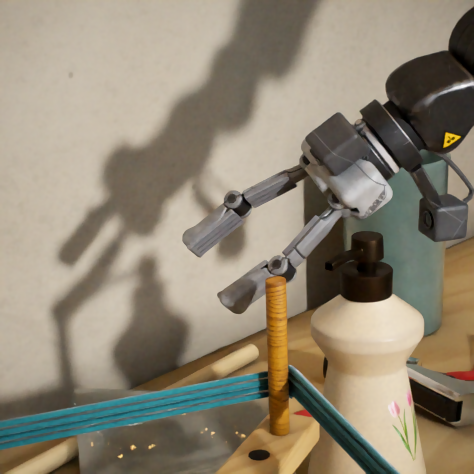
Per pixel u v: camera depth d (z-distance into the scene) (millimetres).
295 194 999
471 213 1202
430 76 668
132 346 899
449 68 671
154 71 857
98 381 882
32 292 820
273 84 950
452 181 1164
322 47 984
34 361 834
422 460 730
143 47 845
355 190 667
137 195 871
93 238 849
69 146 816
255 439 681
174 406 668
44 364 841
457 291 1067
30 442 642
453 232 735
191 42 877
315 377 910
